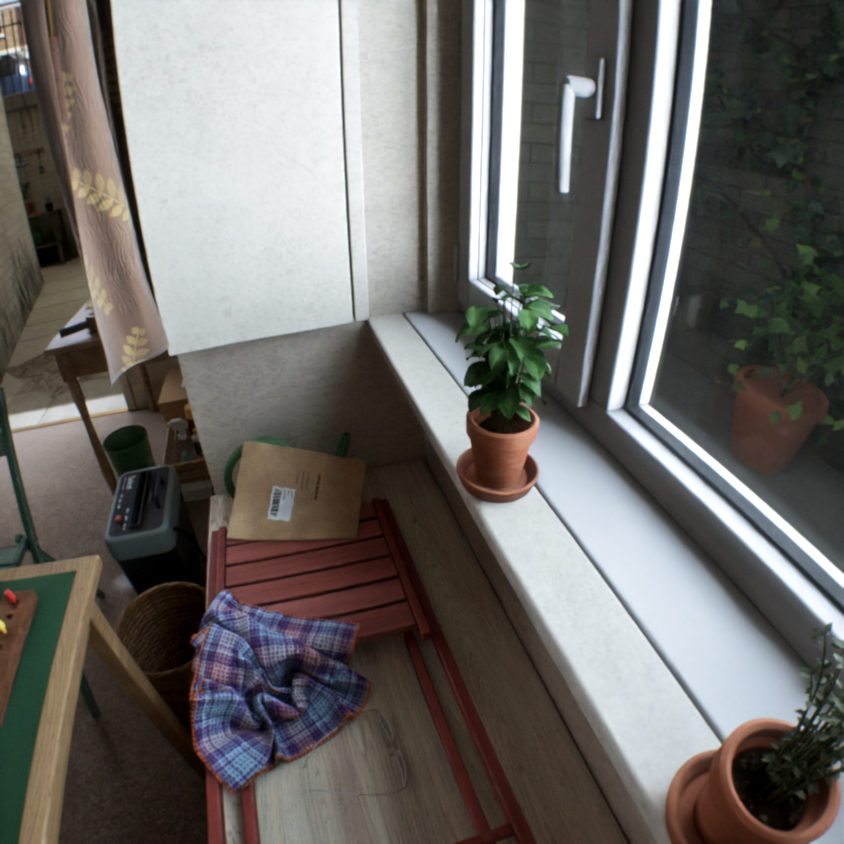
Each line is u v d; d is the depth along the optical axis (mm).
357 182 871
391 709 734
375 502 1095
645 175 479
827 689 189
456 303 1093
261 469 1030
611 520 538
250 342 1020
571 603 444
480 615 895
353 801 604
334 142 792
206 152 721
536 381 507
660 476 548
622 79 451
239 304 875
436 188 946
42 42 454
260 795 601
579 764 646
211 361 1012
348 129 815
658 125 451
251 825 536
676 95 433
